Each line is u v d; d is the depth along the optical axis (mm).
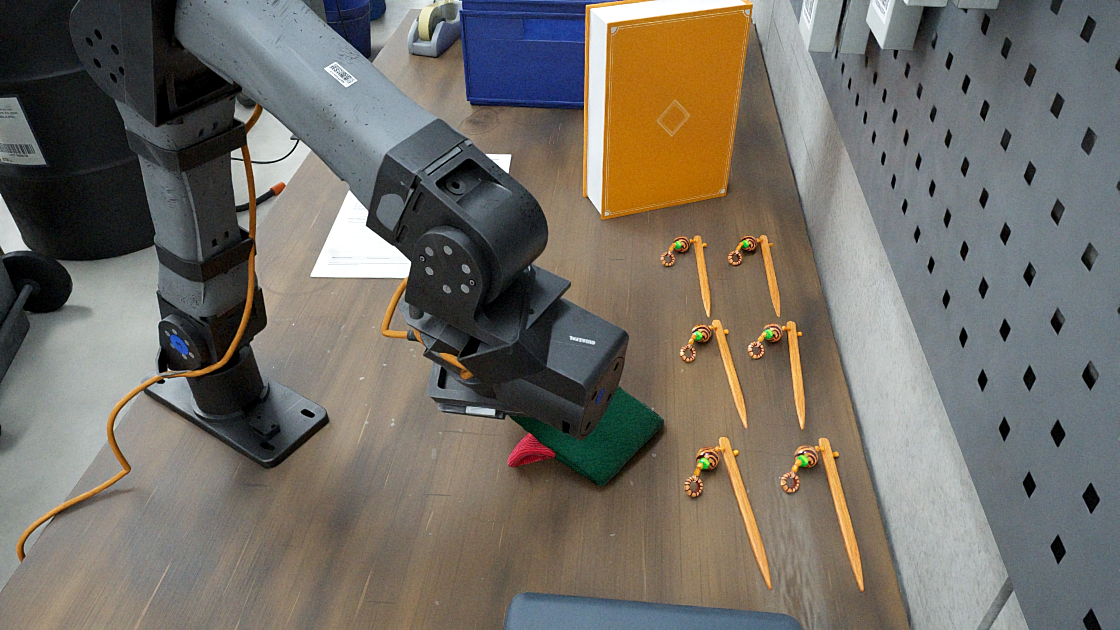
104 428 1972
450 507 681
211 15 441
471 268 432
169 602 614
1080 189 377
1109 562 340
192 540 658
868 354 750
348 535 660
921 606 591
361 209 1047
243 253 644
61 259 2519
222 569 636
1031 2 434
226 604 613
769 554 643
